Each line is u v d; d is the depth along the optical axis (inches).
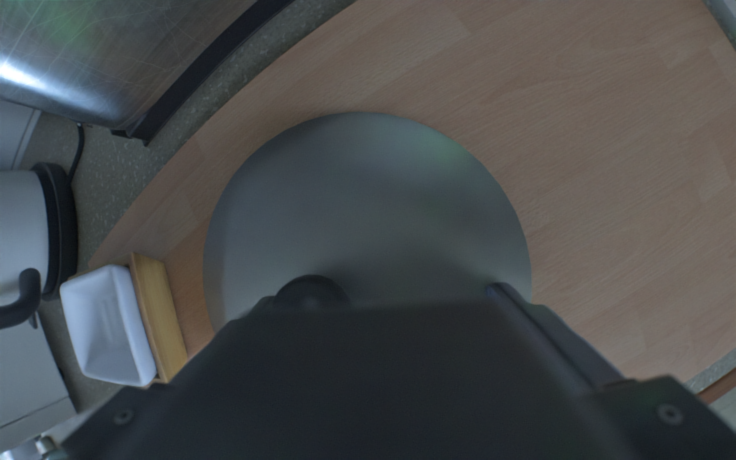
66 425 14.47
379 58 5.32
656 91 3.46
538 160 4.58
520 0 4.15
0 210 7.24
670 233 3.73
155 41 4.63
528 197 4.73
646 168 3.79
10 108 9.58
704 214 3.37
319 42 5.69
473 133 4.93
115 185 8.78
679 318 3.75
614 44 3.62
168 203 7.68
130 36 4.19
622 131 3.88
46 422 10.11
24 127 11.10
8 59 2.96
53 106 4.61
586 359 2.15
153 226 8.01
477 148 4.95
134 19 3.92
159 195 7.79
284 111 6.17
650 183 3.80
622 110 3.82
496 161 4.86
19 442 8.49
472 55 4.70
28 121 11.00
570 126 4.26
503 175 4.85
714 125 3.01
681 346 3.74
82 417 12.82
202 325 7.72
